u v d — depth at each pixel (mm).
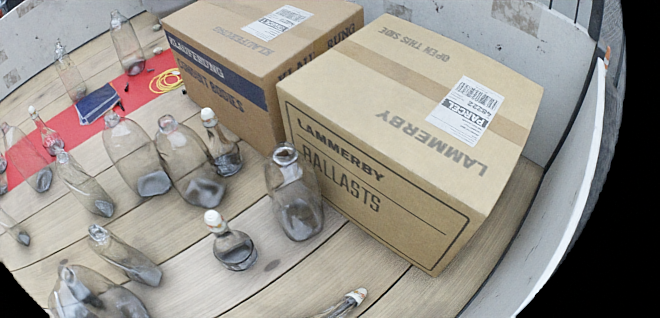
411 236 522
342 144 560
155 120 1057
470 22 711
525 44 601
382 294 530
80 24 1553
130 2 1715
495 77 569
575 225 179
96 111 1109
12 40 1273
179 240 696
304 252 648
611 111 1425
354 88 610
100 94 1183
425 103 552
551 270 148
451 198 397
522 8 572
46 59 1467
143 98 1157
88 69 1386
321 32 773
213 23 892
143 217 753
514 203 605
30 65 1401
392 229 564
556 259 158
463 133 479
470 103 529
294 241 674
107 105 1132
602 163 1125
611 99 1523
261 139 838
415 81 600
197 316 523
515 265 335
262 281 597
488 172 407
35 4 1319
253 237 694
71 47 1558
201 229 721
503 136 452
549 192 440
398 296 513
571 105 522
